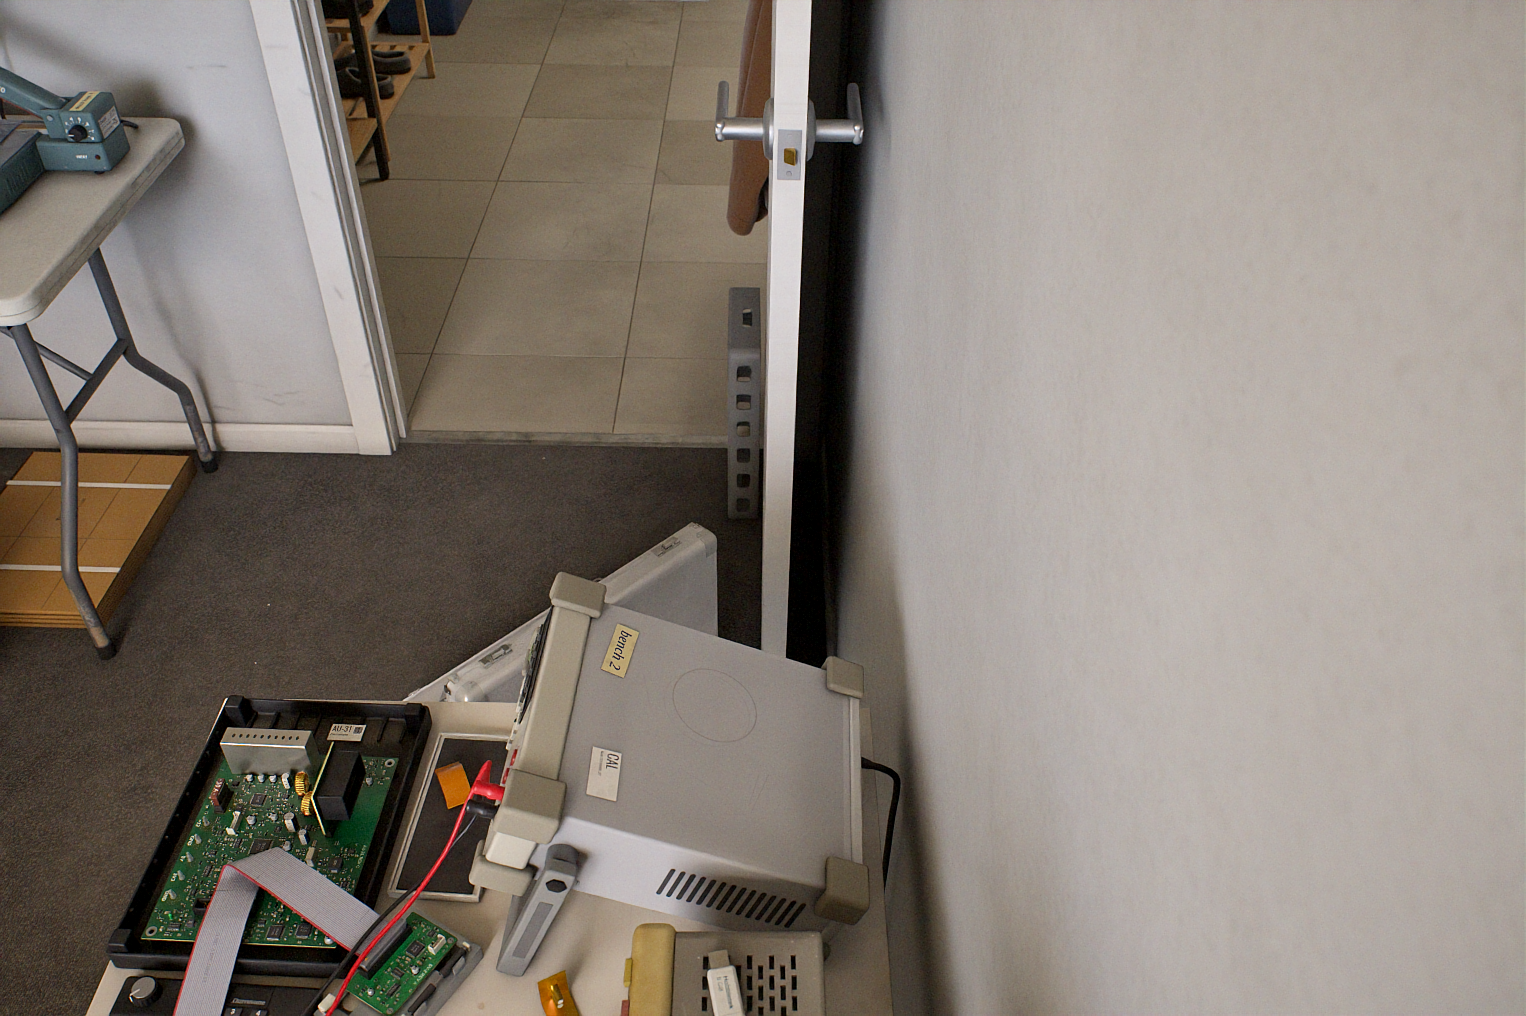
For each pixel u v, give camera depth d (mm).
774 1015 781
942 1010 894
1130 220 469
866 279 1644
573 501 2522
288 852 1010
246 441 2613
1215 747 374
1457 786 245
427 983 933
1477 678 239
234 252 2340
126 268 2364
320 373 2515
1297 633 318
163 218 2296
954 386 886
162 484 2473
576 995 943
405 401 2776
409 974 934
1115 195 489
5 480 2544
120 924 958
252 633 2229
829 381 2478
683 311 3086
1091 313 522
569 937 979
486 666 1658
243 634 2227
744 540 2440
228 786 1059
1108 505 492
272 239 2322
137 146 2046
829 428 2450
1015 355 676
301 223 2301
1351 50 294
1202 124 393
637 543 2429
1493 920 232
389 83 3739
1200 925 384
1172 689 413
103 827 1913
